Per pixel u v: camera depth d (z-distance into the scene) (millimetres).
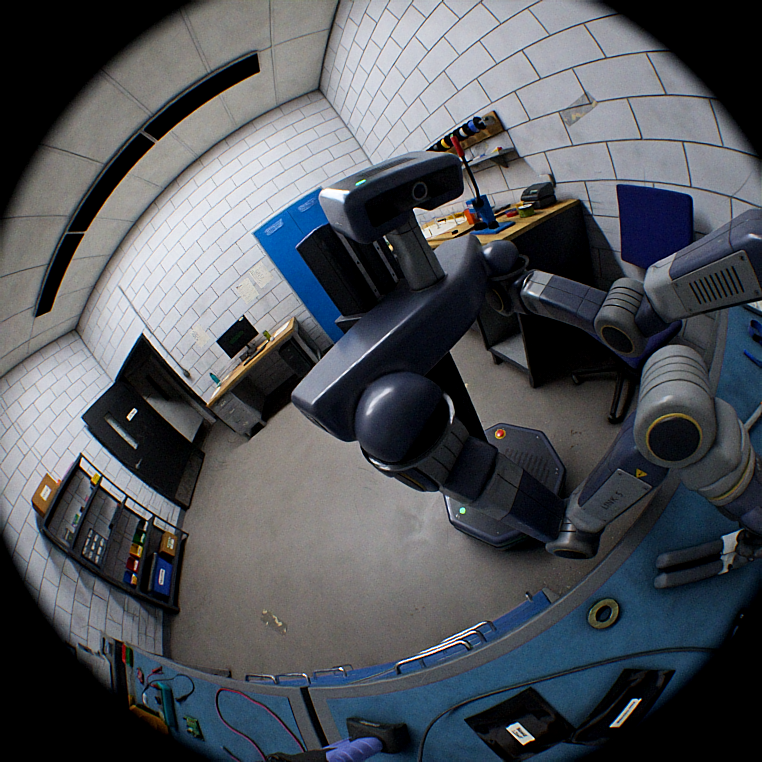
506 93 594
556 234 868
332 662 597
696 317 510
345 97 1452
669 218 368
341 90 1367
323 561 1120
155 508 1860
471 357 1792
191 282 2186
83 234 647
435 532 1005
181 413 3573
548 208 872
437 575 835
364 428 248
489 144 1014
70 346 1238
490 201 1443
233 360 2837
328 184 2301
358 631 725
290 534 1370
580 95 324
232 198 1948
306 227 2121
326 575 1040
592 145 510
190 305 2298
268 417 2919
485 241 857
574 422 1010
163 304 2111
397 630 683
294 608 912
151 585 931
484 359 1702
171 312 2208
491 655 141
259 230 1952
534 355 1150
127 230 1383
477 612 628
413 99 1051
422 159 215
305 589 1002
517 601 590
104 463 1384
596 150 515
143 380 2887
